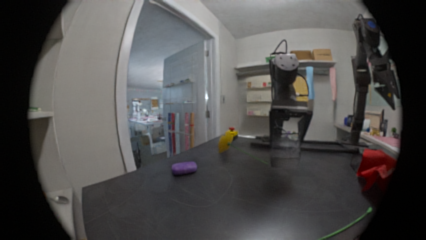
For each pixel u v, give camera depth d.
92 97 0.323
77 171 0.233
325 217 0.100
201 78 1.281
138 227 0.119
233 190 0.256
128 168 0.468
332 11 0.500
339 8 0.379
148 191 0.230
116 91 0.418
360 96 0.228
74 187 0.194
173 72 1.557
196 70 1.311
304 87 1.128
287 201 0.184
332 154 0.333
